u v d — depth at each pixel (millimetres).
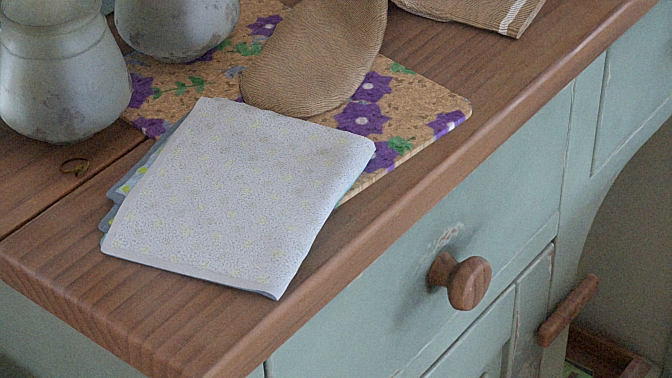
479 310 970
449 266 859
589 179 1056
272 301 680
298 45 849
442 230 851
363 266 731
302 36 857
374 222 728
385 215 733
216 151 751
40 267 706
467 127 794
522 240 979
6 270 722
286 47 847
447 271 857
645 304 1601
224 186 729
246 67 846
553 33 875
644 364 1646
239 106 780
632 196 1517
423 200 760
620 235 1565
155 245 706
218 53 861
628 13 911
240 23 890
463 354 975
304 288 689
